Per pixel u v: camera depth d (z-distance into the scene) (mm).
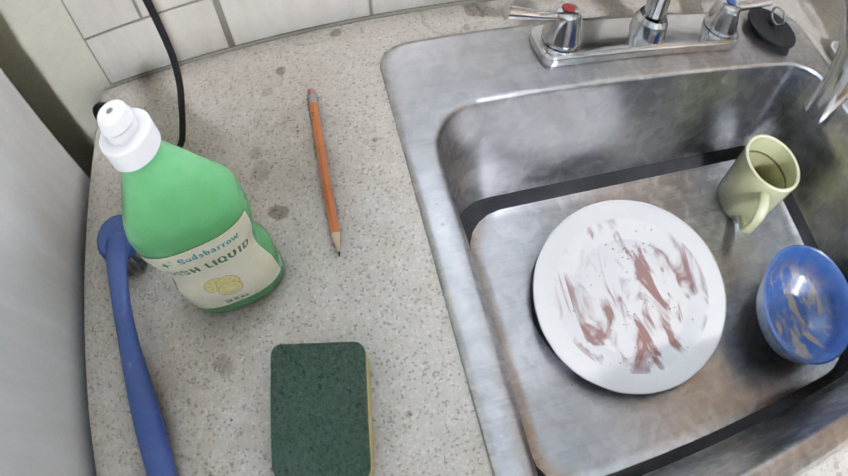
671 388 520
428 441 365
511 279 597
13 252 325
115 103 227
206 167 293
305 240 434
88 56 477
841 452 338
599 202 619
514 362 555
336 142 476
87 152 603
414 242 433
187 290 362
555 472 501
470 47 522
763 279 534
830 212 563
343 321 405
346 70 515
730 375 540
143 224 283
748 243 613
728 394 529
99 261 427
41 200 380
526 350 561
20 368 301
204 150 476
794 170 559
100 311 406
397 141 476
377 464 357
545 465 505
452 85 499
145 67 518
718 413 520
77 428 354
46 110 516
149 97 510
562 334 554
